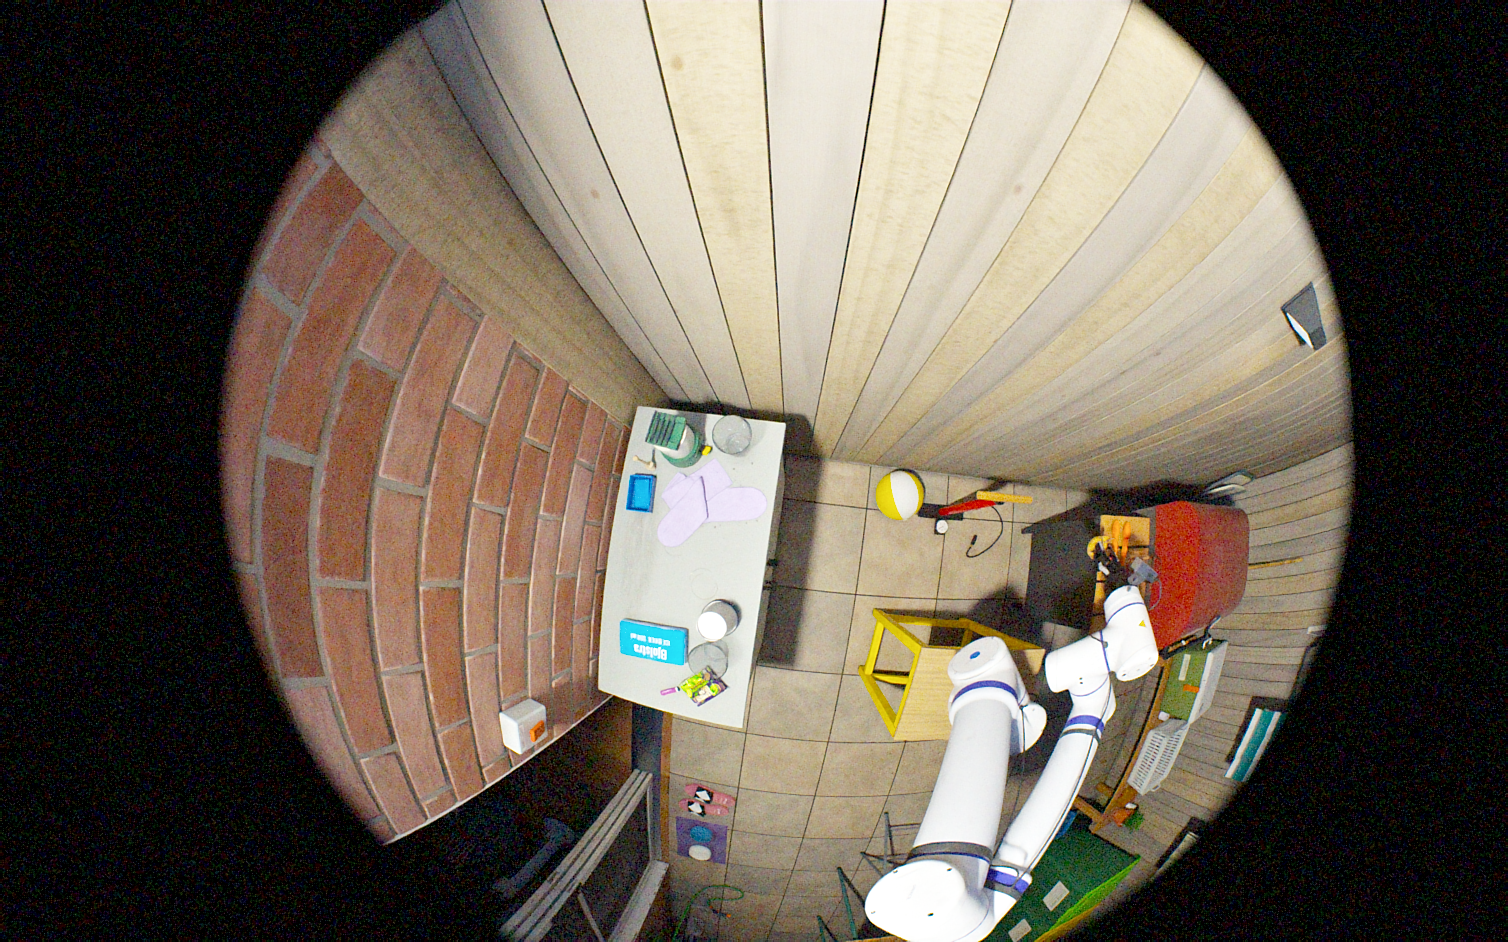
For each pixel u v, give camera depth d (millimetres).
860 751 1330
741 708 698
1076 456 1079
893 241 408
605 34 133
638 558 789
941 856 211
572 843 680
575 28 114
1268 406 304
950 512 1488
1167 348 393
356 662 120
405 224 169
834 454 1564
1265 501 621
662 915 678
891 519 1626
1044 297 422
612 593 767
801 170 322
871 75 192
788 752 1338
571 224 405
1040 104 158
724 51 176
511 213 333
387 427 221
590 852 558
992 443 1113
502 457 438
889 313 567
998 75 149
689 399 1132
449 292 279
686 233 437
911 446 1285
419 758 146
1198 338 322
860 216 378
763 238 440
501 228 326
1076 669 459
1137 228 229
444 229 230
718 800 1225
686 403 1169
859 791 1256
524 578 497
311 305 80
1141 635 374
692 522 805
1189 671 746
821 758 1325
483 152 227
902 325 591
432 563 290
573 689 614
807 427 1252
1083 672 445
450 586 320
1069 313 433
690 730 1369
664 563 787
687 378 960
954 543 1590
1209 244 165
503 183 291
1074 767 306
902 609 1520
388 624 192
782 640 1496
